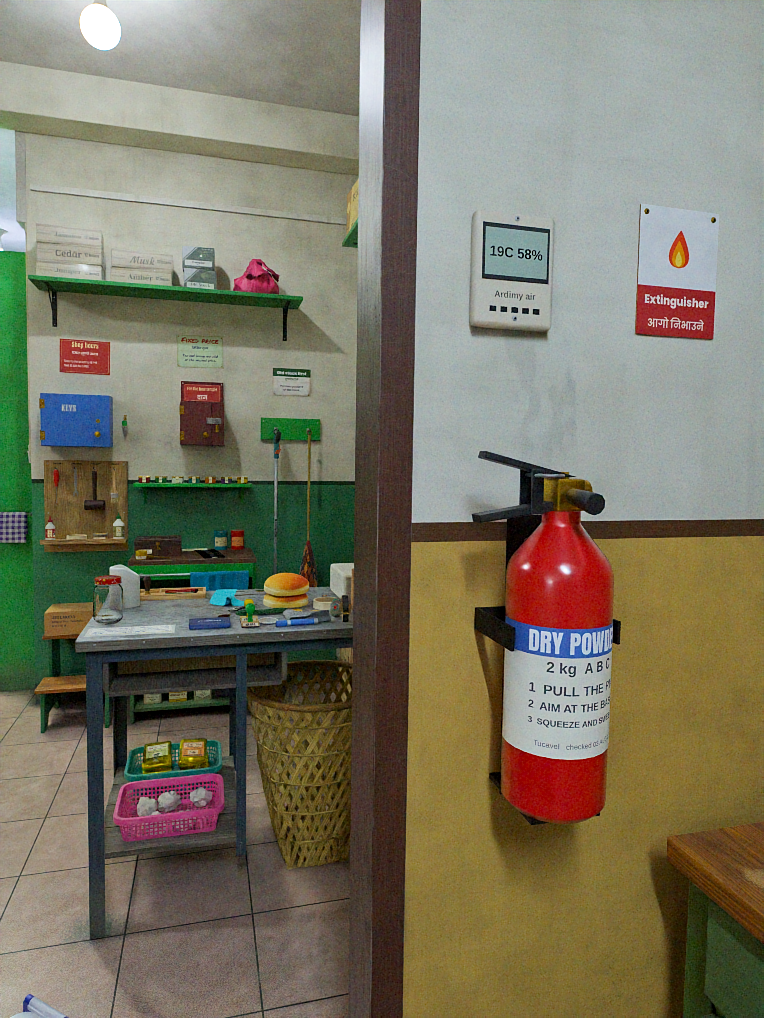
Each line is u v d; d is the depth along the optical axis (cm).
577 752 64.6
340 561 378.8
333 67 302.9
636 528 79.9
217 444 340.6
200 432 338.1
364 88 75.9
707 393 81.3
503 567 75.7
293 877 203.0
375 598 71.5
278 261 358.8
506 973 79.3
